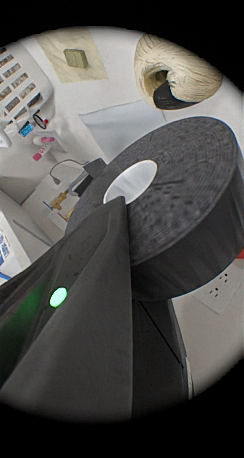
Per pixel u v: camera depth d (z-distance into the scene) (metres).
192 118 0.069
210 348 0.300
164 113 0.319
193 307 0.358
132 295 0.064
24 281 0.056
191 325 0.341
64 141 0.775
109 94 0.372
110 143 0.537
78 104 0.480
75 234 0.062
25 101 0.444
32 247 0.363
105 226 0.054
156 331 0.057
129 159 0.091
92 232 0.056
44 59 0.398
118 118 0.392
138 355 0.055
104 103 0.408
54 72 0.422
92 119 0.464
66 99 0.496
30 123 0.792
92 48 0.288
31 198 1.038
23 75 0.434
